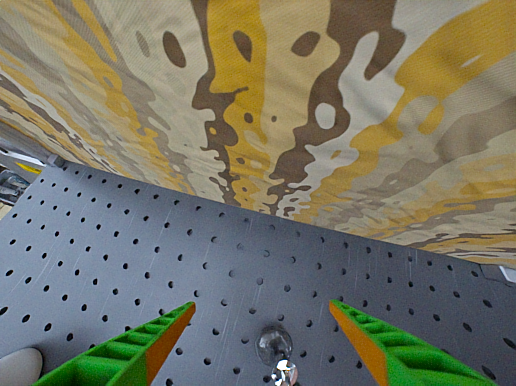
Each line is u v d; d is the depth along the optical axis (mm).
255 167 227
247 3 81
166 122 191
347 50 88
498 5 62
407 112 107
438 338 265
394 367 53
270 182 251
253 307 309
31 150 368
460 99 89
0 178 1287
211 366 257
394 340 66
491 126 96
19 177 1388
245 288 313
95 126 235
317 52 95
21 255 327
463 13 64
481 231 207
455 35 69
